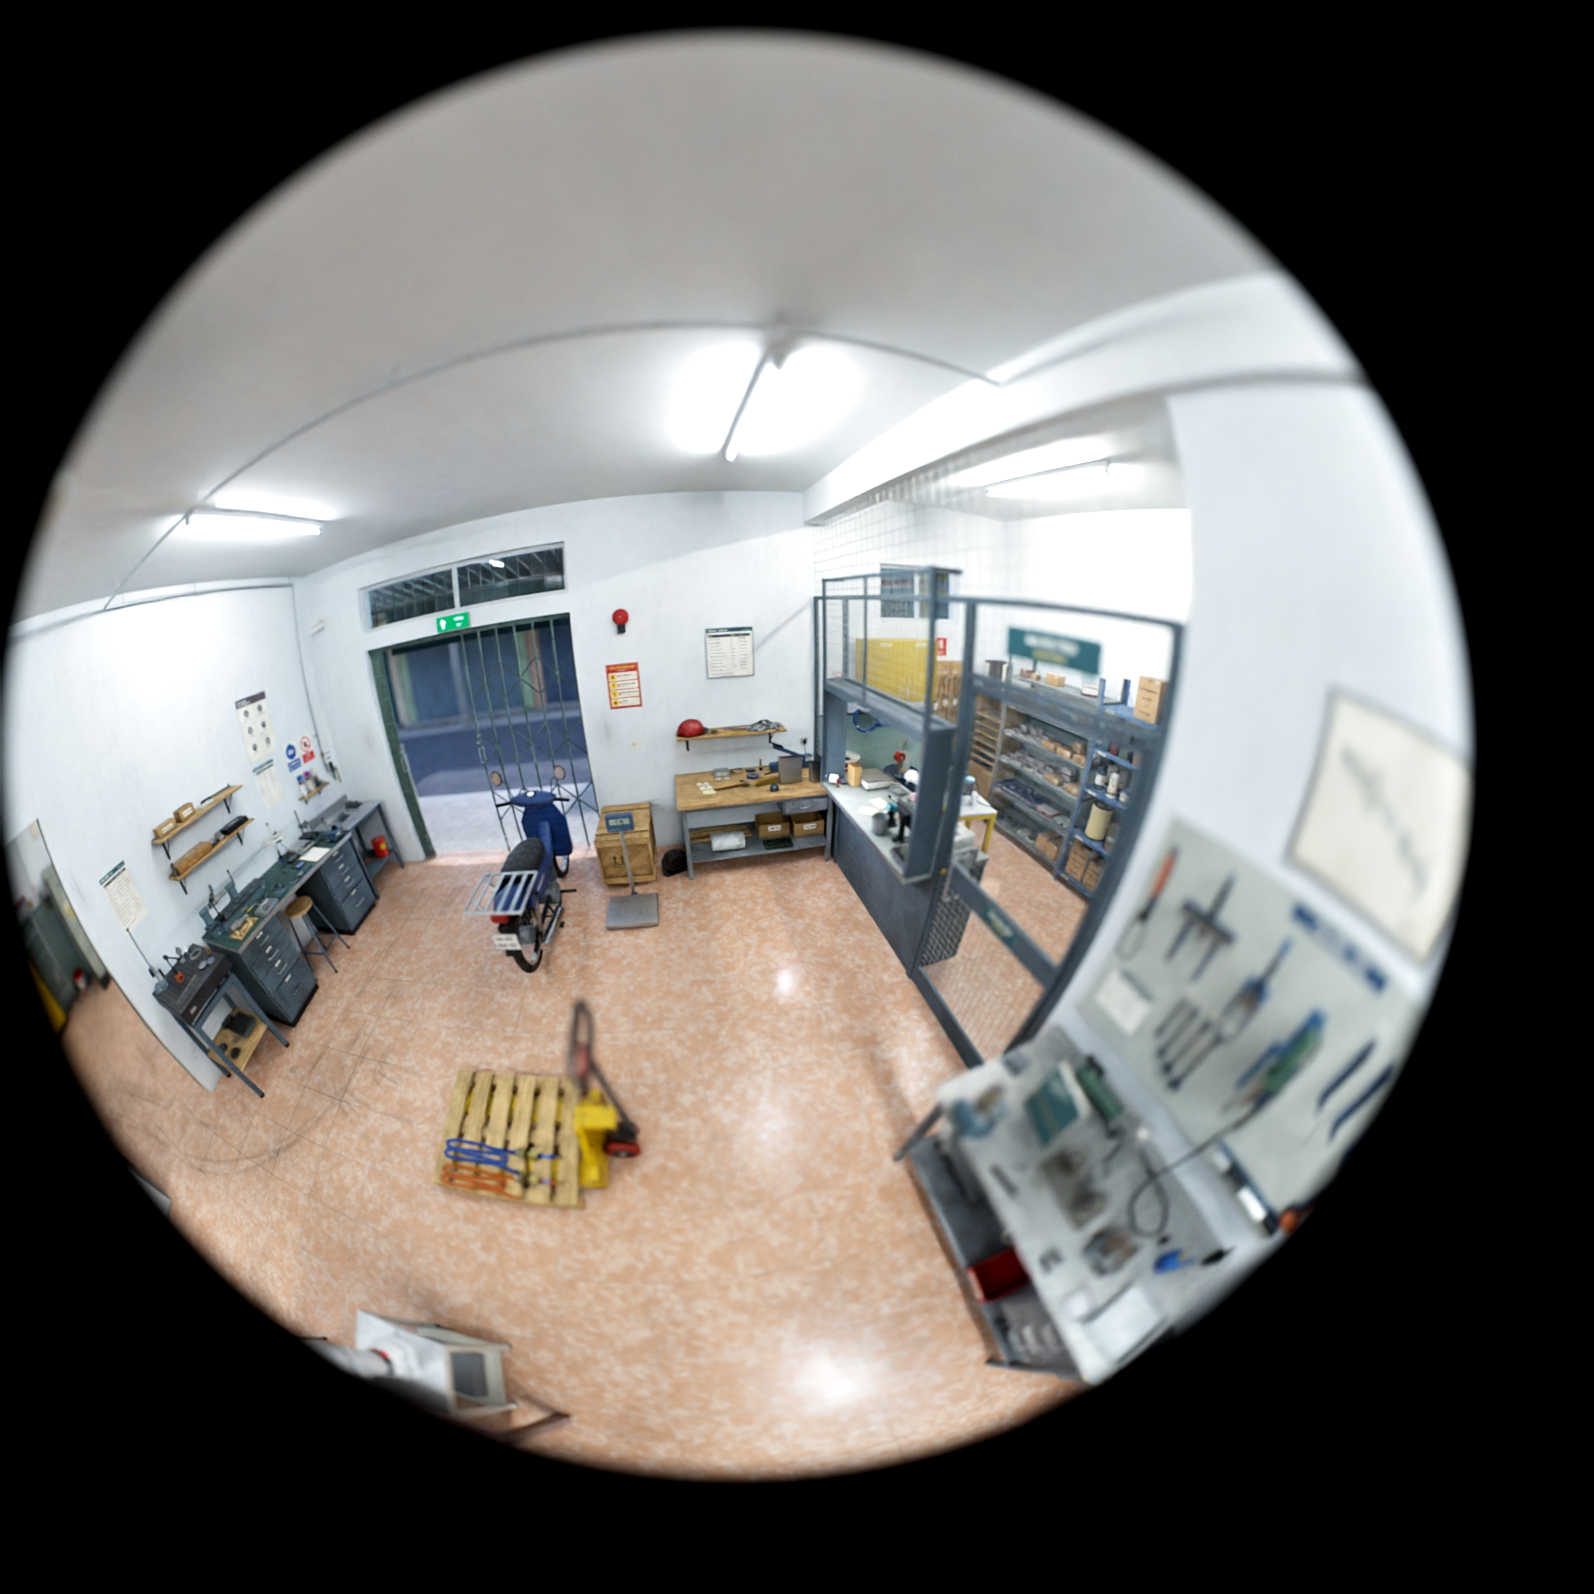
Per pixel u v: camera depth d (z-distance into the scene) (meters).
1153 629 2.265
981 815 2.797
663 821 4.283
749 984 2.626
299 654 2.727
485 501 2.549
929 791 2.063
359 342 0.479
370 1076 1.498
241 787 1.951
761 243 0.528
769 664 3.913
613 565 3.380
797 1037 2.187
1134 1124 0.575
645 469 2.539
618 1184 1.279
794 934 3.072
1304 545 0.244
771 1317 0.602
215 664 1.617
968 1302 0.466
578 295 0.677
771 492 3.361
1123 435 1.110
